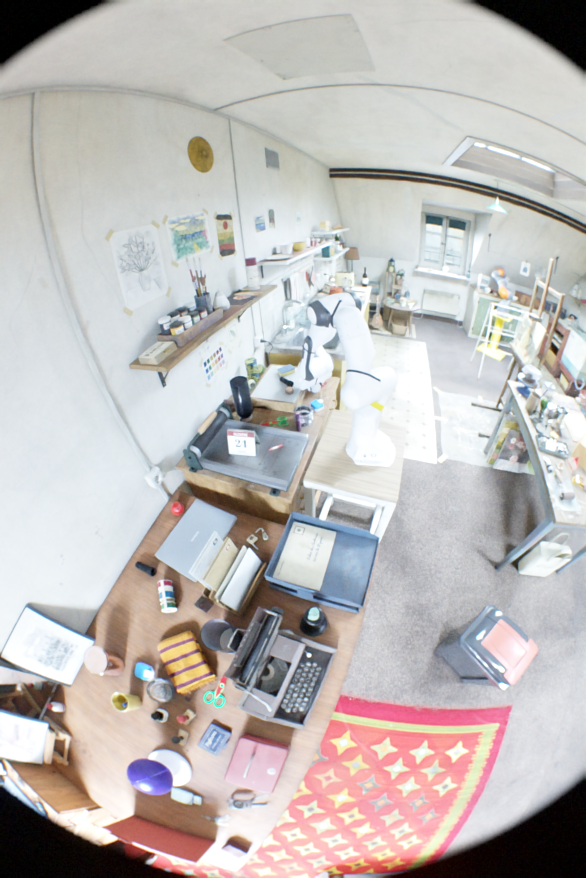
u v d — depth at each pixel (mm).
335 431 1328
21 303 466
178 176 814
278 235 1823
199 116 718
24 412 550
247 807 248
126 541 1006
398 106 699
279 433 1332
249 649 702
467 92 369
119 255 730
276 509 1221
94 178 501
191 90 510
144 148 598
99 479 856
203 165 899
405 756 650
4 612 416
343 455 1212
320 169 2342
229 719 550
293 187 1846
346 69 423
